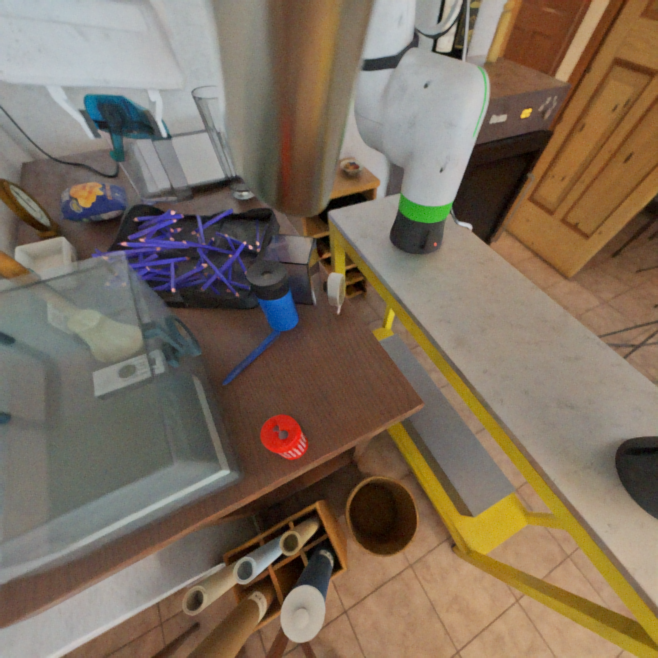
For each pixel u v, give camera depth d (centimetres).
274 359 34.7
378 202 64.7
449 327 46.0
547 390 40.5
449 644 80.5
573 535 35.2
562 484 33.8
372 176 93.9
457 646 80.4
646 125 111.9
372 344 36.4
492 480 79.9
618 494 33.5
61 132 64.4
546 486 35.8
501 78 77.7
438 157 40.2
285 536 40.7
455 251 56.4
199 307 38.3
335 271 75.8
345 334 37.1
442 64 34.9
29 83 22.0
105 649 77.5
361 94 41.6
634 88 110.7
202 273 41.5
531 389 40.5
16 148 60.8
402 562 90.2
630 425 38.1
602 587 88.7
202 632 80.0
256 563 39.2
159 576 41.1
